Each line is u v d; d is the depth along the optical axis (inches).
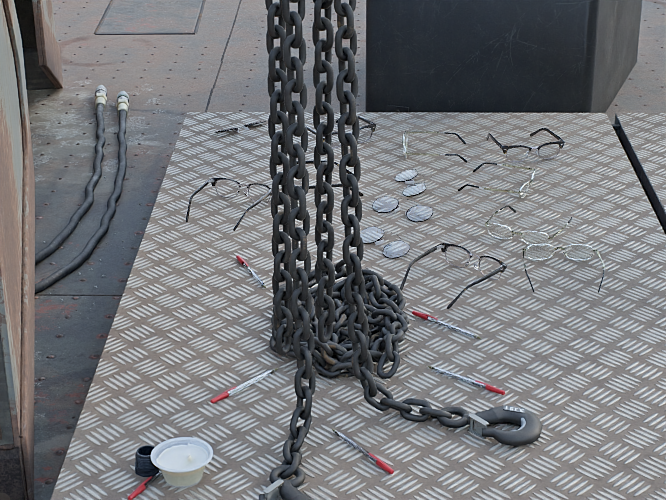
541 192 110.91
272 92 73.28
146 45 167.65
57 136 138.37
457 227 104.64
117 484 73.84
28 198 92.51
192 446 75.03
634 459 75.79
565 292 94.52
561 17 131.49
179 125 141.26
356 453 76.47
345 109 73.57
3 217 78.11
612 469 74.91
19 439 78.82
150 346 87.80
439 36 136.75
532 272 97.42
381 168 115.90
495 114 128.30
